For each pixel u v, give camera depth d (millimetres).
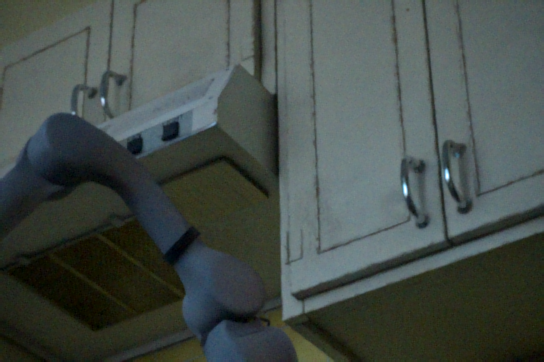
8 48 2515
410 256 1790
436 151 1839
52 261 2203
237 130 1961
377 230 1826
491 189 1755
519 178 1739
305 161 1963
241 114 1987
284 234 1909
